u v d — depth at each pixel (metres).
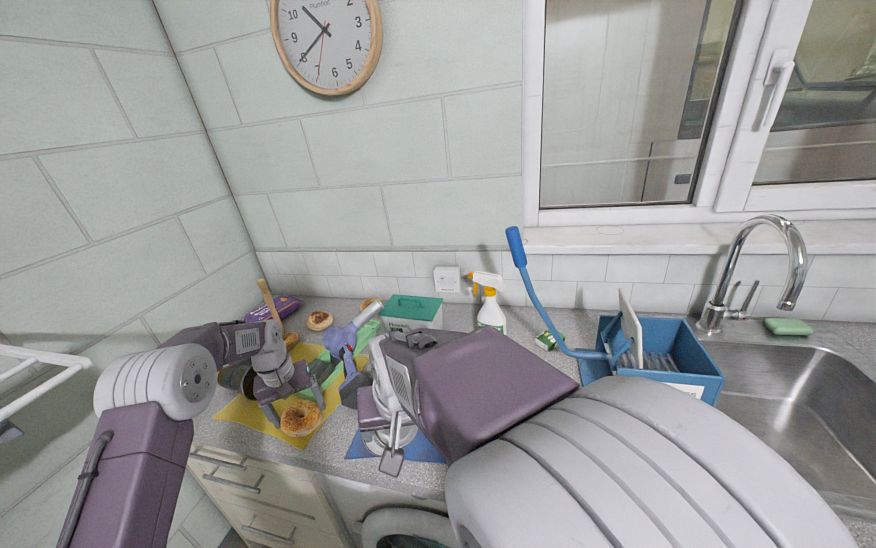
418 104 0.869
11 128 0.676
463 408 0.132
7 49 0.670
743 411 0.825
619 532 0.075
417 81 0.843
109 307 0.839
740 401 0.850
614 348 0.816
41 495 0.723
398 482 0.623
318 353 0.989
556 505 0.081
